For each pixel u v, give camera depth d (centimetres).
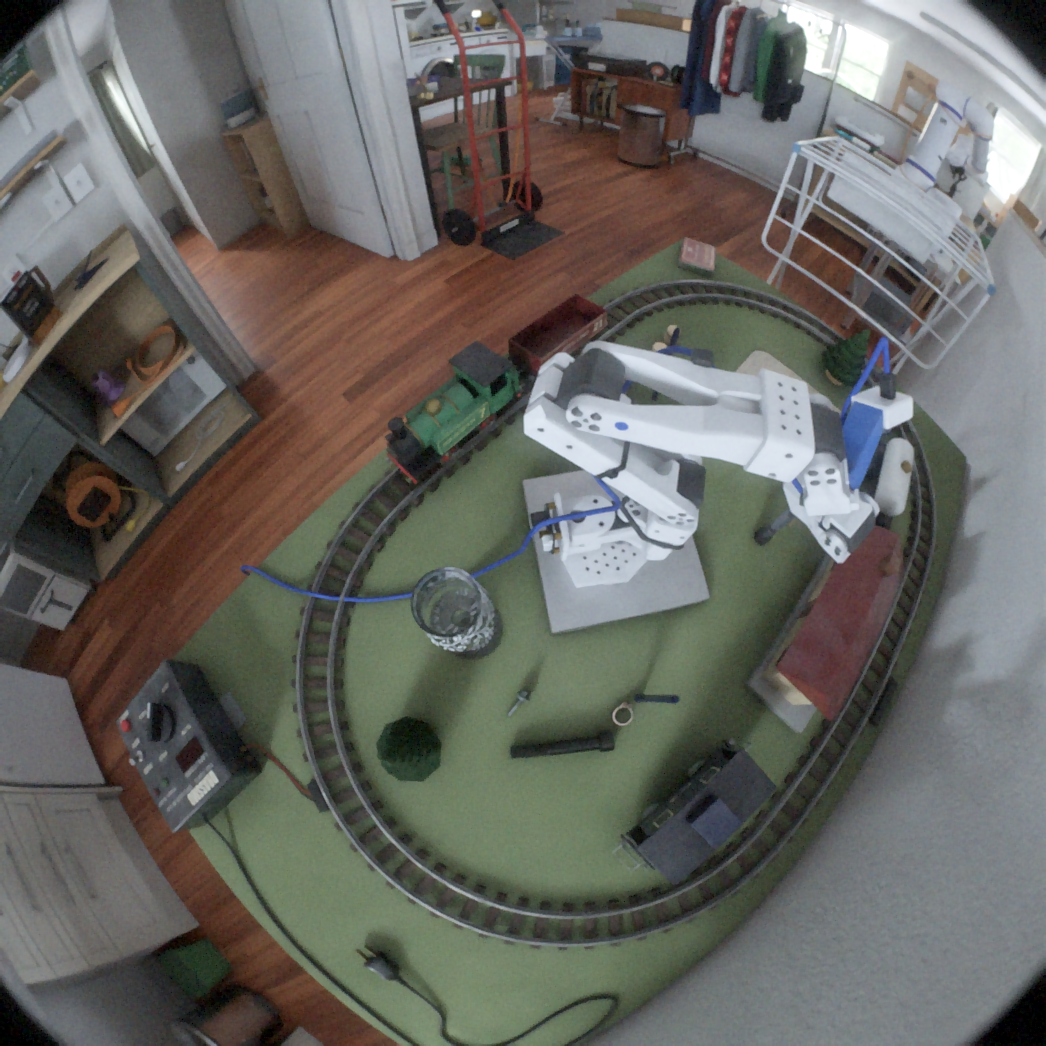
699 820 25.2
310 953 26.6
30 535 78.4
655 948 26.7
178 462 125.5
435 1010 23.7
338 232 185.6
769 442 18.7
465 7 220.3
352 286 169.8
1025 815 8.5
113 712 101.0
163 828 86.1
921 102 111.1
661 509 28.4
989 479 38.1
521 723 37.0
